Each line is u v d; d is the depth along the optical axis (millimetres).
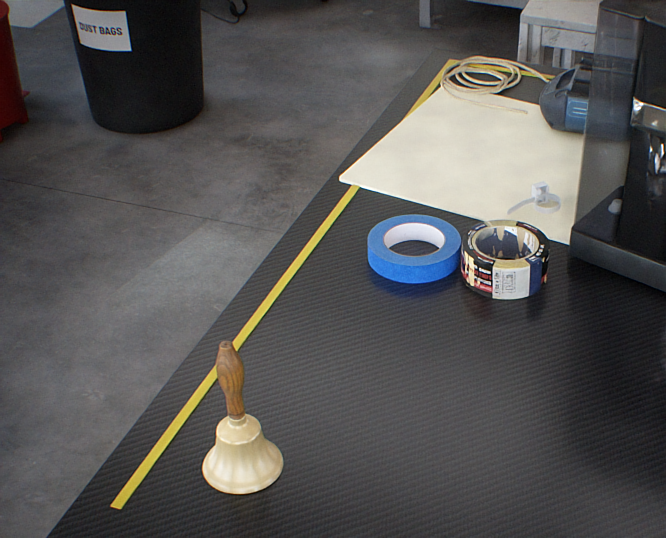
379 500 1159
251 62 4277
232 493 1158
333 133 3863
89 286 3160
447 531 1129
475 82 1884
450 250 1458
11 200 3496
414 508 1152
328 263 1475
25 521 2487
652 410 1275
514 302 1421
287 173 3652
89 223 3404
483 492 1171
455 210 1573
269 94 4075
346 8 4694
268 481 1167
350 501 1156
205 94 4066
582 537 1128
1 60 3635
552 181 1640
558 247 1518
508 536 1126
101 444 2681
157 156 3719
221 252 3302
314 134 3854
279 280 1443
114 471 1178
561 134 1749
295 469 1189
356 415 1255
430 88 1861
